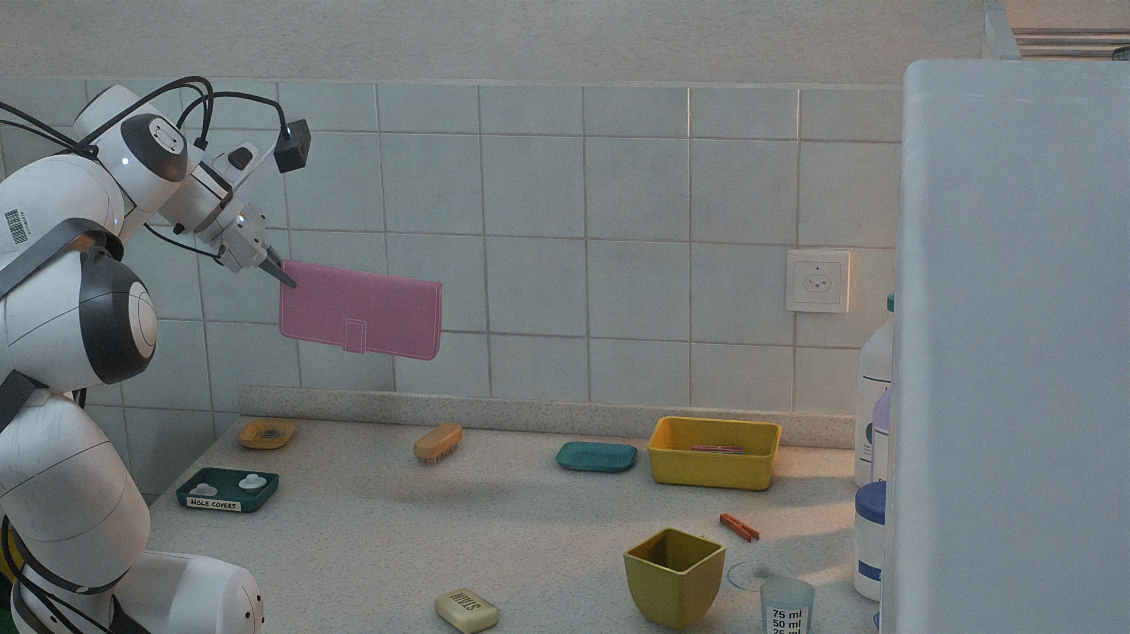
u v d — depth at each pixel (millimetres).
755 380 2371
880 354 2158
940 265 311
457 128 2339
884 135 2222
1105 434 232
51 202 1458
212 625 1562
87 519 1447
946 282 301
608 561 2052
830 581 1988
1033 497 213
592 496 2235
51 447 1398
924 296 295
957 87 476
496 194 2359
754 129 2255
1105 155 392
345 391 2497
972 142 408
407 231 2404
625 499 2223
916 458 229
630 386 2413
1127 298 289
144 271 2511
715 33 2225
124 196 1768
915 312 288
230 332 2516
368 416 2500
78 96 2440
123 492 1480
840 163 2246
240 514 2209
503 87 2306
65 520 1436
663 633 1880
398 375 2482
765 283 2322
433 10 2292
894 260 2274
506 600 1963
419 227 2399
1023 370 257
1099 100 453
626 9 2238
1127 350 264
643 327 2379
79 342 1403
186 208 1872
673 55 2246
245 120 2399
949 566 196
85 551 1470
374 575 2032
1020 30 2044
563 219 2351
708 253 2324
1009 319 280
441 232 2394
